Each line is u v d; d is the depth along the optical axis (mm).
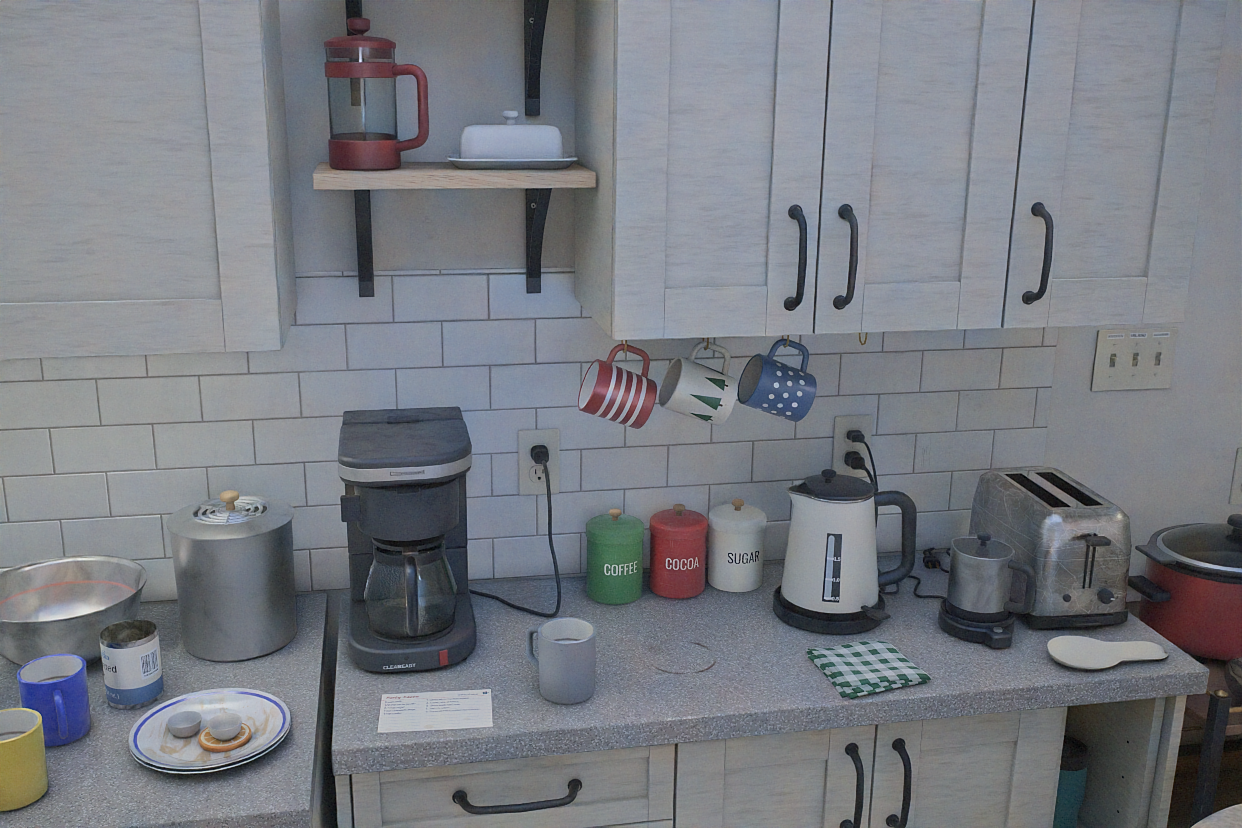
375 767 1581
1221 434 2299
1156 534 2164
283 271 1650
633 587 2000
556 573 1943
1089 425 2239
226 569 1745
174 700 1631
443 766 1645
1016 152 1703
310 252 1889
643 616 1955
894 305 1730
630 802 1717
